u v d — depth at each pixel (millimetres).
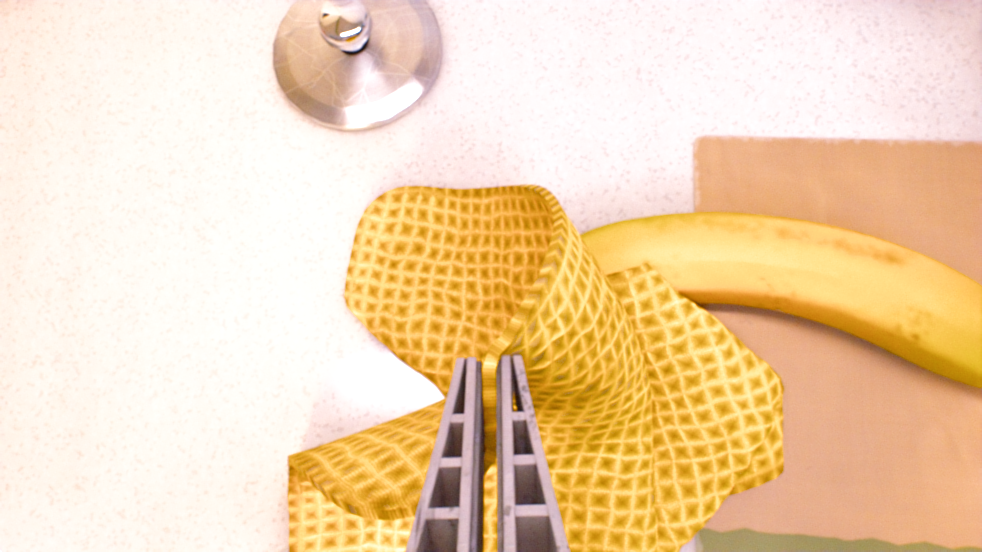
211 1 298
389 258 264
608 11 284
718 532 237
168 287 271
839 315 226
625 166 269
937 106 266
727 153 266
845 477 238
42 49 299
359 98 275
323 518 221
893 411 242
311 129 282
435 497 115
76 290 273
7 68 298
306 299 266
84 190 283
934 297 218
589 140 272
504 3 288
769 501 238
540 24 285
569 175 270
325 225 272
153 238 276
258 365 262
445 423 126
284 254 271
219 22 296
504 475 115
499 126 276
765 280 226
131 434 259
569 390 181
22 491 257
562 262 167
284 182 277
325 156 279
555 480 223
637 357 203
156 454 257
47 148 288
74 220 280
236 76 289
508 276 243
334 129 281
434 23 283
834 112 268
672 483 233
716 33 279
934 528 233
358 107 275
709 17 280
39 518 255
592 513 221
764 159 265
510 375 137
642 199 266
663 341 223
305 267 269
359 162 277
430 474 116
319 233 272
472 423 126
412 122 279
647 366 229
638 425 218
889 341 226
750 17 279
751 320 252
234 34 294
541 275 158
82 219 280
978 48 270
